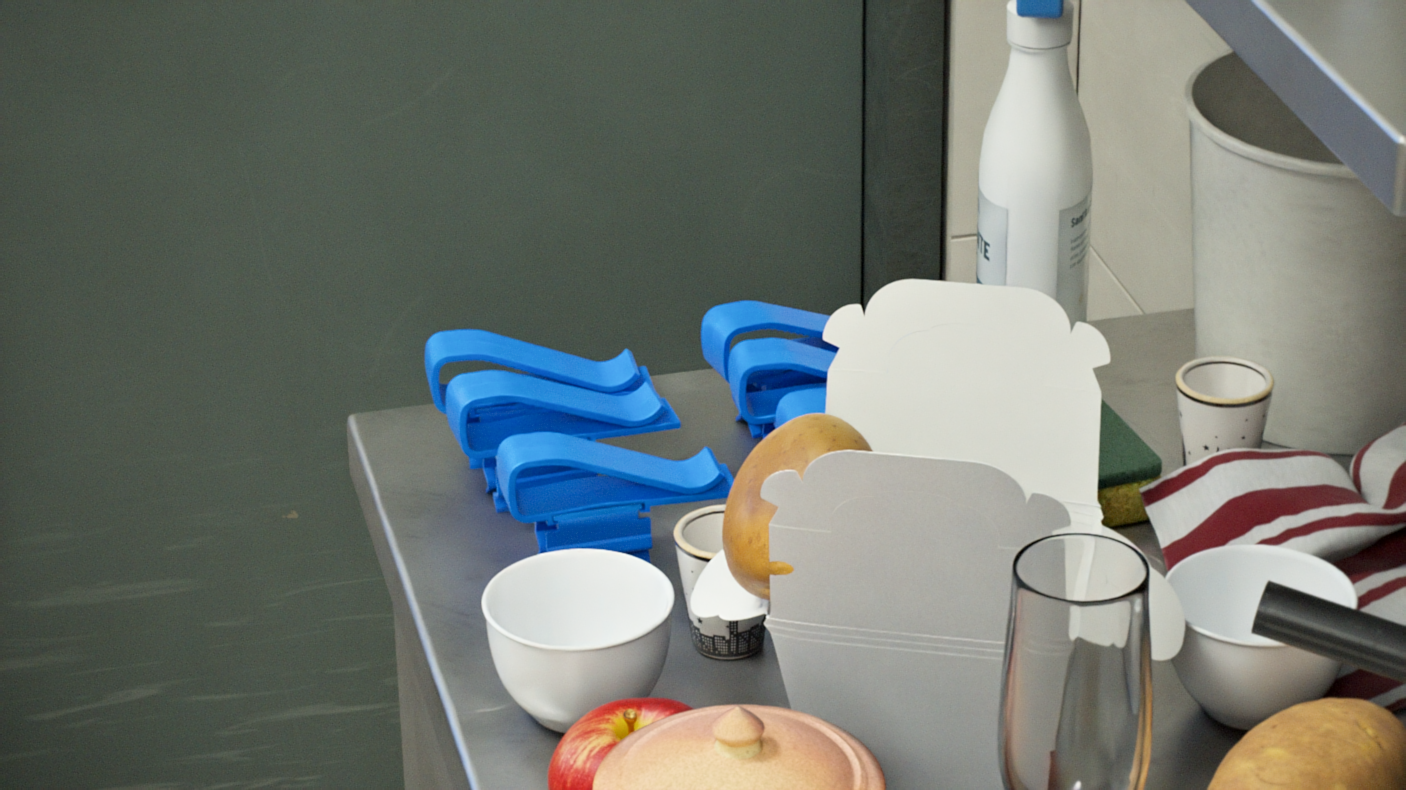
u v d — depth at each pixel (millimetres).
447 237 2847
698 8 2809
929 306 1649
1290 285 1847
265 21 2727
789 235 2920
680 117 2848
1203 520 1796
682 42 2819
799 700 1596
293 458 2903
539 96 2810
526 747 1658
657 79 2828
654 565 1800
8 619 2908
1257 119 1960
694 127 2855
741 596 1610
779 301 2945
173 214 2781
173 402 2855
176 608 2940
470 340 1867
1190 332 2016
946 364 1654
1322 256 1831
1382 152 1235
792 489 1523
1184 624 1613
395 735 3047
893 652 1566
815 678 1585
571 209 2862
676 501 1784
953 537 1521
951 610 1545
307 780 3046
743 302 1902
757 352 1850
